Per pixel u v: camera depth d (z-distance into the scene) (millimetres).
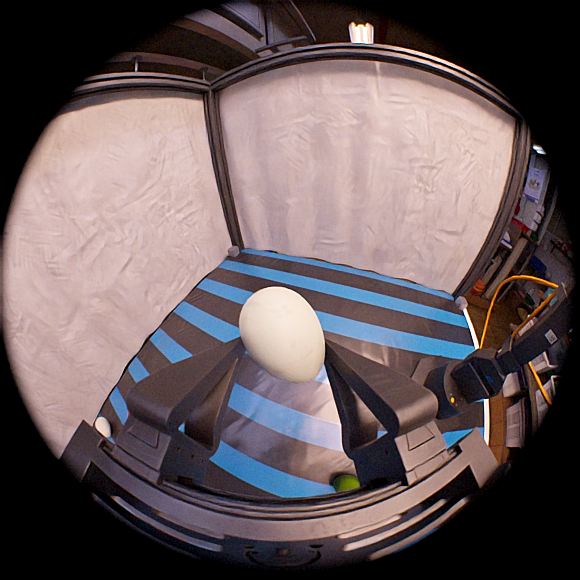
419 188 292
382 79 121
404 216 364
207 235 537
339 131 284
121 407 190
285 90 226
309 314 79
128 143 154
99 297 215
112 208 199
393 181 322
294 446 195
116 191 191
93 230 167
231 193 532
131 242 279
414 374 255
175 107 194
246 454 181
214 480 127
